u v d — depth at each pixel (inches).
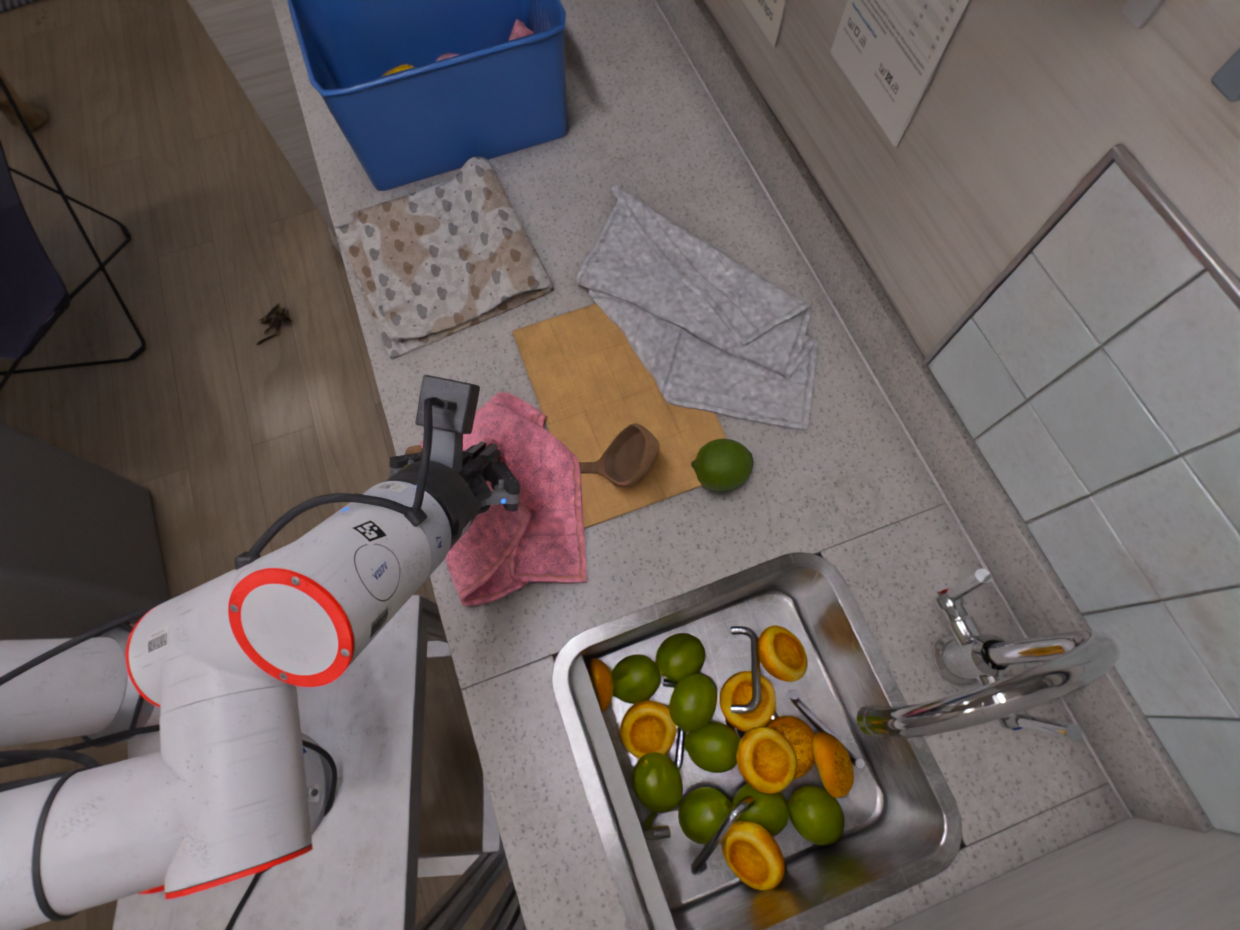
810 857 31.02
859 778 32.83
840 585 29.72
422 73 32.27
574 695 29.76
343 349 75.94
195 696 15.56
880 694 28.60
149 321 77.88
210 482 70.49
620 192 36.86
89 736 24.65
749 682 33.29
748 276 35.09
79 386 74.99
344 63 38.71
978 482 28.33
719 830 29.79
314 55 34.64
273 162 86.16
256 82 57.73
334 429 72.38
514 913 41.68
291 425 72.66
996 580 29.49
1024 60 20.17
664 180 38.22
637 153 38.98
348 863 30.81
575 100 40.59
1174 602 21.29
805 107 32.26
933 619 29.15
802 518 30.90
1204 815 23.15
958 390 28.00
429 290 35.56
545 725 27.96
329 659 14.69
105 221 83.32
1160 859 22.49
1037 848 25.96
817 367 33.69
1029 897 23.36
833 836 30.31
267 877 30.68
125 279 80.09
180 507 69.57
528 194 38.07
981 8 20.98
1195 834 23.17
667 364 33.22
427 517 18.24
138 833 14.32
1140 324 19.16
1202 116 16.12
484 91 34.64
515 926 38.79
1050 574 26.23
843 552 30.29
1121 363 20.18
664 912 26.75
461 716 61.64
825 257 34.06
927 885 25.60
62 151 87.65
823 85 30.27
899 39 24.63
